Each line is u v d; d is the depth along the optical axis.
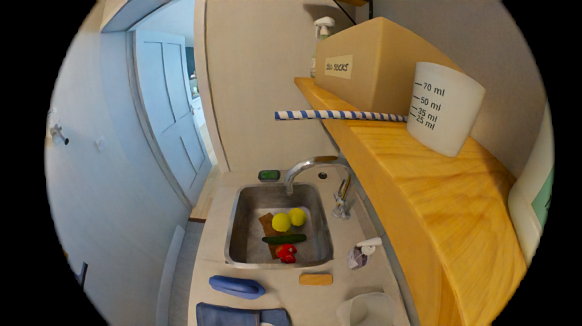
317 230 0.556
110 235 0.246
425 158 0.059
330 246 0.411
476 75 0.075
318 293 0.282
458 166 0.053
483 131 0.087
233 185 0.630
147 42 0.473
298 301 0.262
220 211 0.504
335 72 0.157
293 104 0.562
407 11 0.149
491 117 0.068
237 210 0.533
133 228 0.487
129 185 0.546
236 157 0.678
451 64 0.077
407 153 0.063
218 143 0.605
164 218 0.889
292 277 0.326
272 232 0.585
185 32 1.635
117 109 0.406
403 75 0.088
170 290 0.551
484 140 0.087
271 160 0.712
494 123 0.064
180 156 1.274
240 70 0.454
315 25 0.346
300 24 0.376
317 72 0.232
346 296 0.266
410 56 0.077
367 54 0.090
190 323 0.127
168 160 1.038
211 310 0.183
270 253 0.520
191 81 3.407
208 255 0.346
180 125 1.262
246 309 0.223
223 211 0.506
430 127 0.062
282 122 0.603
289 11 0.340
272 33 0.387
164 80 0.880
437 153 0.064
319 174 0.704
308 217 0.684
